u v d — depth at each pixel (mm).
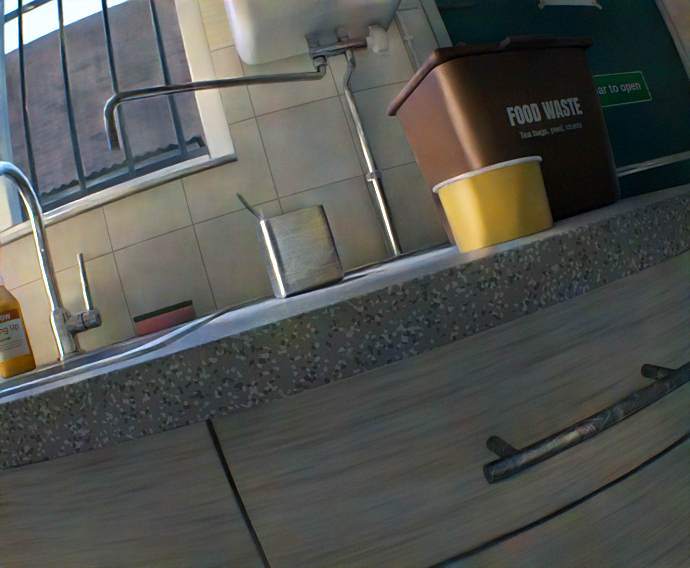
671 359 319
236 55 844
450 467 296
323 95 866
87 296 718
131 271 825
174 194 834
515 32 1132
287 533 283
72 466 266
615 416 264
